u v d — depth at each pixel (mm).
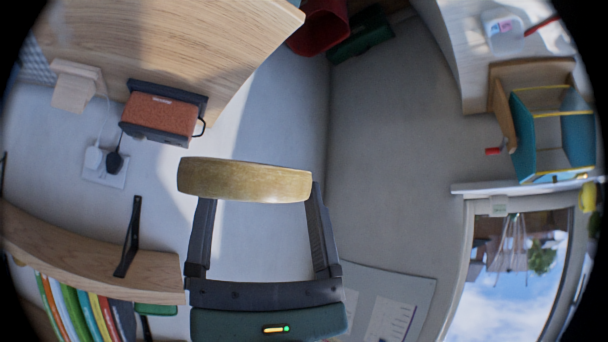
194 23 133
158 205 360
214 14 127
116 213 276
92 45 83
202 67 218
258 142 575
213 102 326
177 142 299
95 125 232
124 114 209
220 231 470
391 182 536
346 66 799
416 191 462
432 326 287
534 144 98
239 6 121
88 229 207
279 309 92
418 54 483
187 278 91
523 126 125
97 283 109
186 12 113
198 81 253
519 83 122
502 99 163
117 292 131
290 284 106
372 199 580
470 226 404
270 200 117
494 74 156
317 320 93
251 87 565
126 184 303
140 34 119
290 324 87
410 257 427
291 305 96
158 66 195
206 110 360
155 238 343
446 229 363
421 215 434
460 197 348
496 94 184
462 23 117
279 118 638
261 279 537
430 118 450
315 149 751
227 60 209
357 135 683
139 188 328
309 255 687
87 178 216
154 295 175
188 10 112
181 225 397
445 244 354
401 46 546
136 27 104
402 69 543
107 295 115
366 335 427
